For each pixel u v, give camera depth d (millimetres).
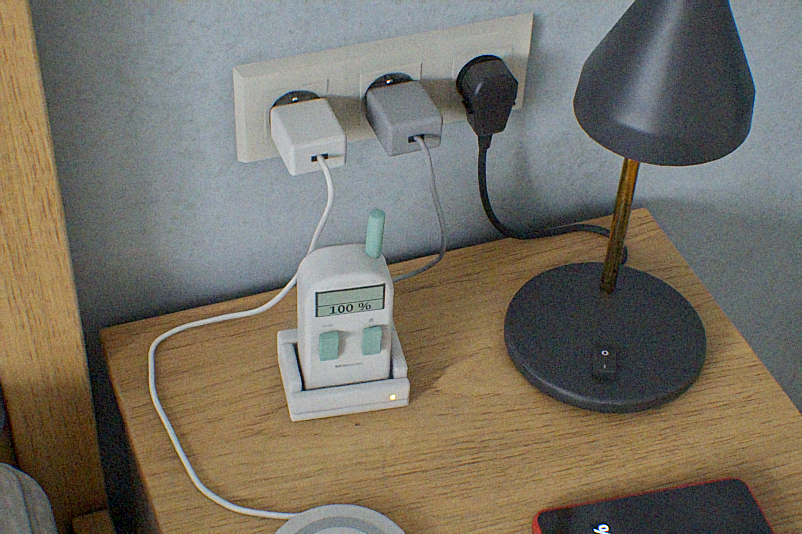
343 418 1062
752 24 1172
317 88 1048
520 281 1172
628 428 1066
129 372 1087
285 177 1107
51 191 957
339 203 1144
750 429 1070
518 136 1163
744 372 1110
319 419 1060
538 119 1159
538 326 1112
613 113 843
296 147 1009
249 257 1149
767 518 1013
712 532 989
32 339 1037
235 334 1118
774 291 1420
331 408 1055
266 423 1056
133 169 1053
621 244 1104
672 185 1267
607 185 1238
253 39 1014
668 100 828
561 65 1129
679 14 812
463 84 1080
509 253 1195
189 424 1053
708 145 842
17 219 963
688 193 1281
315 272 993
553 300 1132
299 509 1002
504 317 1142
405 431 1055
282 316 1134
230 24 999
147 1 966
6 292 1001
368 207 1158
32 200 957
